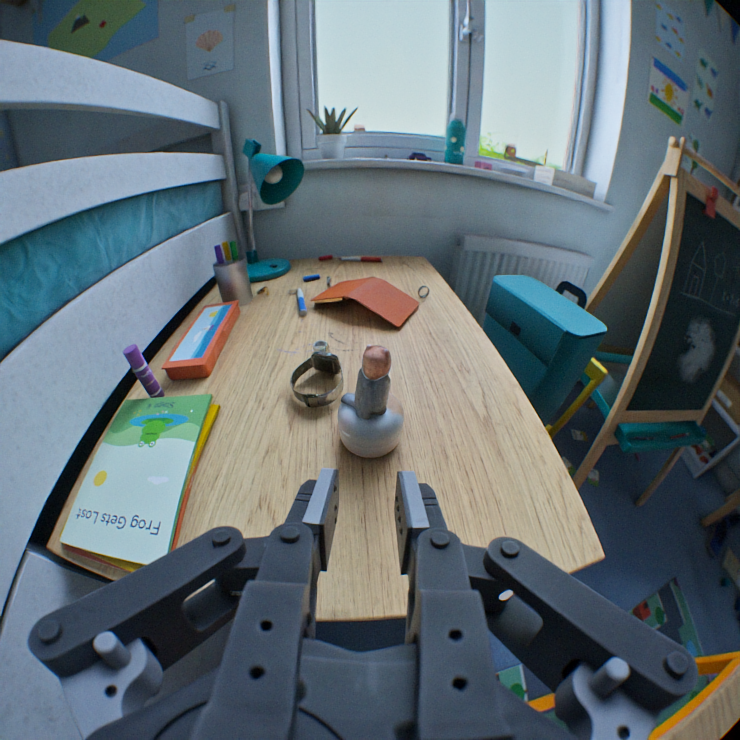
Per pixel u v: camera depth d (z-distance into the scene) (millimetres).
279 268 650
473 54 477
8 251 122
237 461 262
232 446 276
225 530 60
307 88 581
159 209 377
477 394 331
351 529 211
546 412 530
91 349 245
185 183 412
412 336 432
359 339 427
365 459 266
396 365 377
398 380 354
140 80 202
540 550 178
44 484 158
